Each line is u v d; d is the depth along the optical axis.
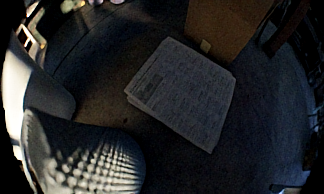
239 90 0.391
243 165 0.263
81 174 0.052
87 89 0.366
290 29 0.226
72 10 0.668
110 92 0.367
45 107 0.155
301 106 0.350
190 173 0.268
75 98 0.345
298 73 0.543
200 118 0.299
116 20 0.552
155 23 0.531
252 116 0.344
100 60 0.425
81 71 0.399
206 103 0.318
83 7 0.743
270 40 0.454
